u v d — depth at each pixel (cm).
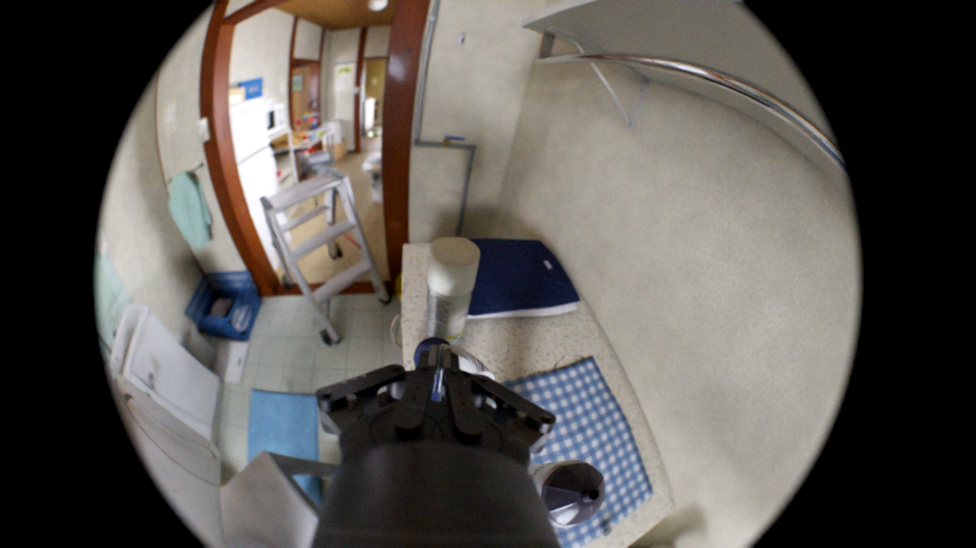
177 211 48.5
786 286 11.2
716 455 16.4
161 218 39.7
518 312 48.0
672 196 30.7
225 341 86.5
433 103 75.4
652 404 34.0
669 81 21.5
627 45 17.1
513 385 37.9
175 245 56.6
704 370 24.5
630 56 12.5
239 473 13.4
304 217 106.0
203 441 7.3
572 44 26.0
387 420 8.7
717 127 17.8
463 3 44.1
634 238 40.9
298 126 272.0
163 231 43.4
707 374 23.7
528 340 45.4
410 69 62.2
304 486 55.5
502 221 111.3
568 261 63.9
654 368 35.2
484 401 13.7
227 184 64.5
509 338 45.0
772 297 13.7
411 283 50.8
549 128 65.6
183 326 59.9
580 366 42.3
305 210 201.0
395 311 138.3
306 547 9.7
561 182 63.9
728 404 18.2
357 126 316.7
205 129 37.4
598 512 21.2
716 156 20.1
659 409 32.1
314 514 15.2
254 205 100.0
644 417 34.6
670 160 29.3
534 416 10.7
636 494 22.7
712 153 20.6
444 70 65.9
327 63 213.9
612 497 23.1
